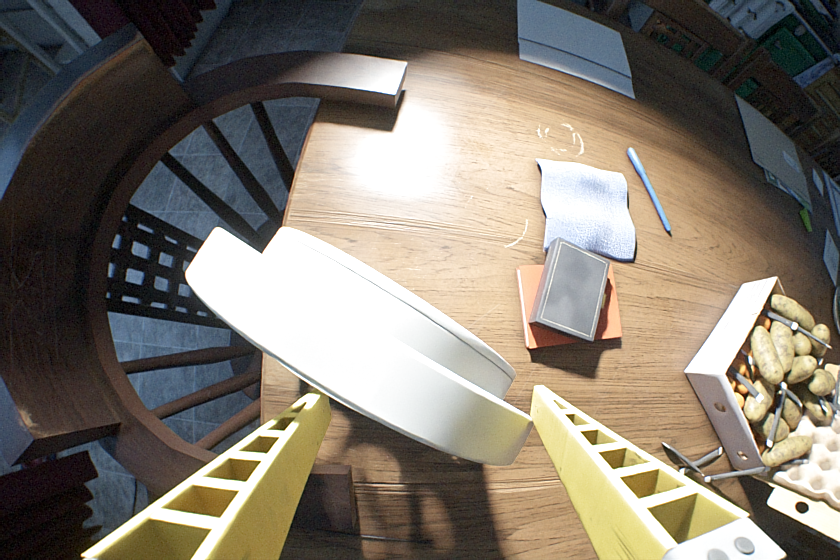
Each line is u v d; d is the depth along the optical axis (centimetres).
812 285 61.1
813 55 100.0
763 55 49.7
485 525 33.1
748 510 47.5
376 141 32.7
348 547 28.4
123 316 72.9
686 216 46.3
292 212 29.6
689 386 43.4
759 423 38.8
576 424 10.3
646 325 41.5
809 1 79.1
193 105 22.6
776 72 53.0
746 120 57.8
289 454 7.3
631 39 48.8
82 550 44.4
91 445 64.2
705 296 46.0
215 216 86.2
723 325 44.6
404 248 33.0
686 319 44.1
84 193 16.9
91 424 15.5
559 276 34.3
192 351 35.1
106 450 18.1
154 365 27.4
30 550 32.1
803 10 79.1
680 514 6.3
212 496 5.0
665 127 47.5
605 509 6.9
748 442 39.1
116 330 71.7
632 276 41.4
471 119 36.4
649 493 7.5
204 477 5.1
